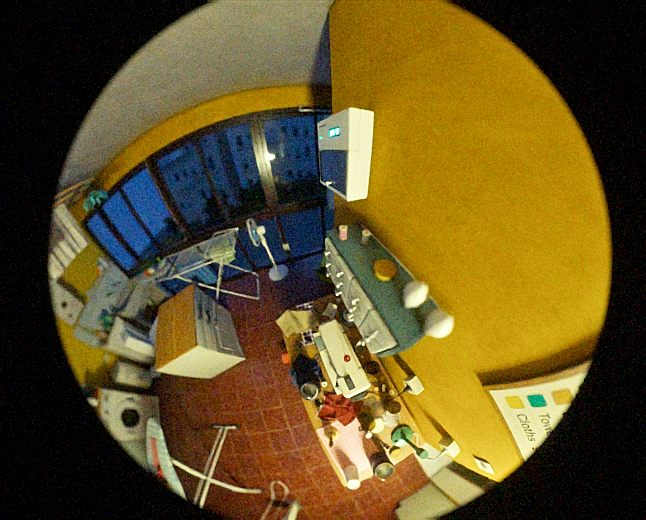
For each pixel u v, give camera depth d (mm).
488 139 83
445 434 186
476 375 158
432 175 212
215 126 712
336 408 471
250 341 1356
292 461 419
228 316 1497
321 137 444
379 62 132
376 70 156
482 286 168
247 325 1504
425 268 313
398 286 340
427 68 77
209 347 767
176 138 562
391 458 219
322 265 1782
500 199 107
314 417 442
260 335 1425
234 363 1098
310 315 901
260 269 2188
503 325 121
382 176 354
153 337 766
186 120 509
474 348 179
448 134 138
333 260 499
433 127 155
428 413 315
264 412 787
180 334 661
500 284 132
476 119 80
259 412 777
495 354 125
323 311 929
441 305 278
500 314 129
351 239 490
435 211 240
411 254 351
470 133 103
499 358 114
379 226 457
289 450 511
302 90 778
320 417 442
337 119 301
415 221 304
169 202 899
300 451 514
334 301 984
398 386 578
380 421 380
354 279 385
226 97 561
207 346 751
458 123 110
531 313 71
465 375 190
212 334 924
